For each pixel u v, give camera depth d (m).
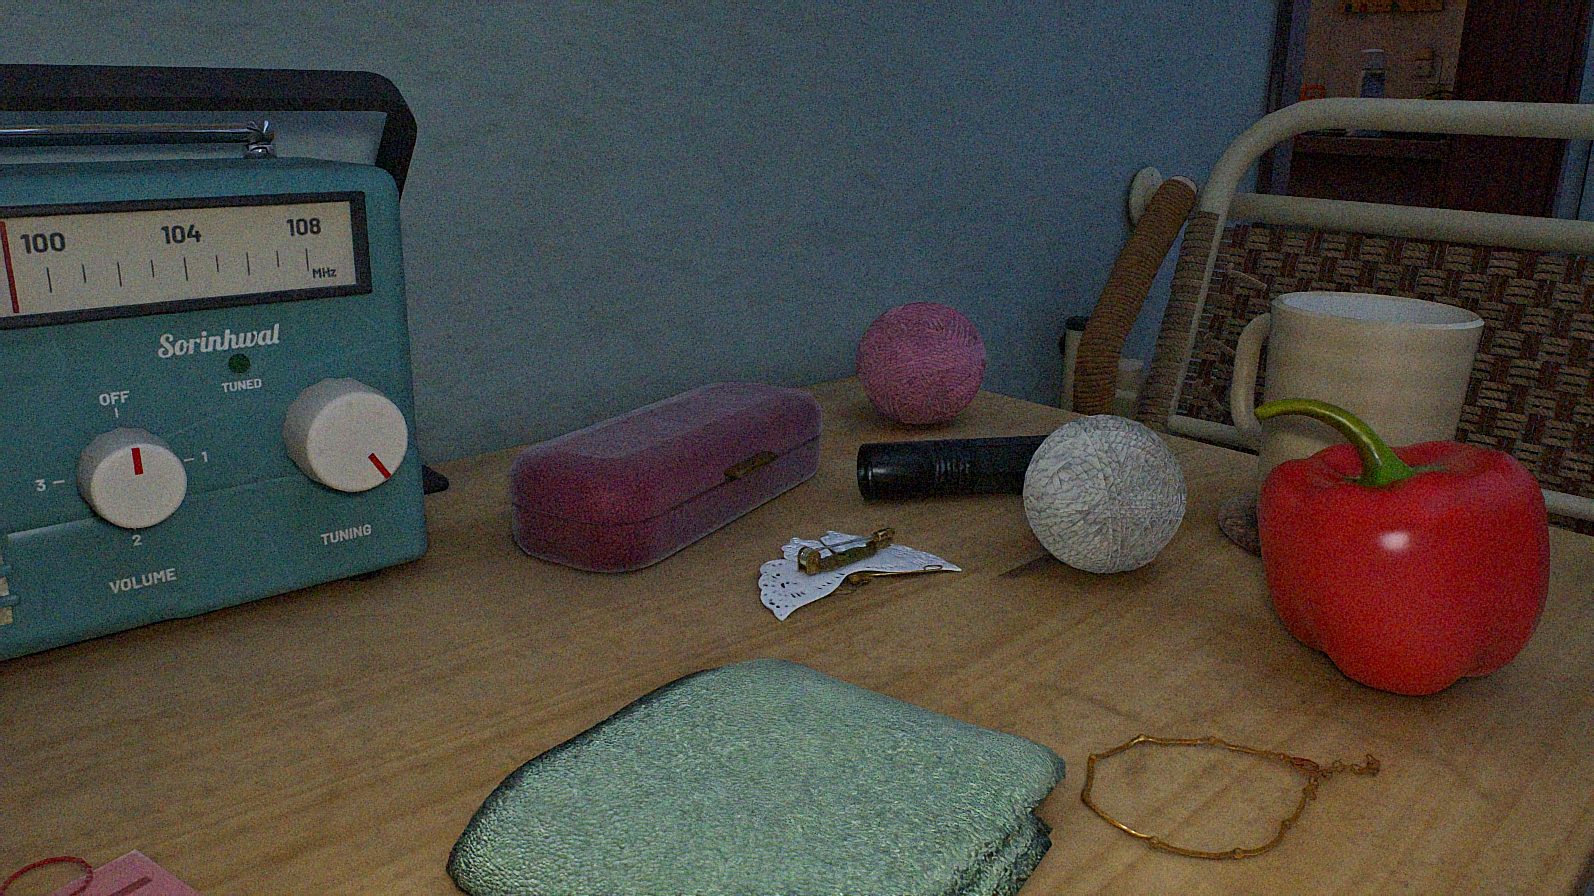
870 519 0.472
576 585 0.401
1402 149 2.064
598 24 0.547
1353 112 0.769
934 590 0.404
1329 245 0.784
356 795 0.276
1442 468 0.336
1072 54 0.823
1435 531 0.304
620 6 0.553
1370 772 0.295
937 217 0.757
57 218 0.306
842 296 0.710
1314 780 0.288
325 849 0.256
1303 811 0.278
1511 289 0.709
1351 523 0.314
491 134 0.521
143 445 0.317
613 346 0.596
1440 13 3.634
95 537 0.331
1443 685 0.320
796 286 0.680
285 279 0.351
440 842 0.260
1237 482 0.530
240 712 0.312
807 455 0.508
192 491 0.347
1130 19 0.865
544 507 0.409
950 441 0.495
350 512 0.383
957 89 0.742
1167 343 0.822
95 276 0.315
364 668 0.339
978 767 0.268
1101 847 0.263
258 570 0.366
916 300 0.761
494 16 0.509
